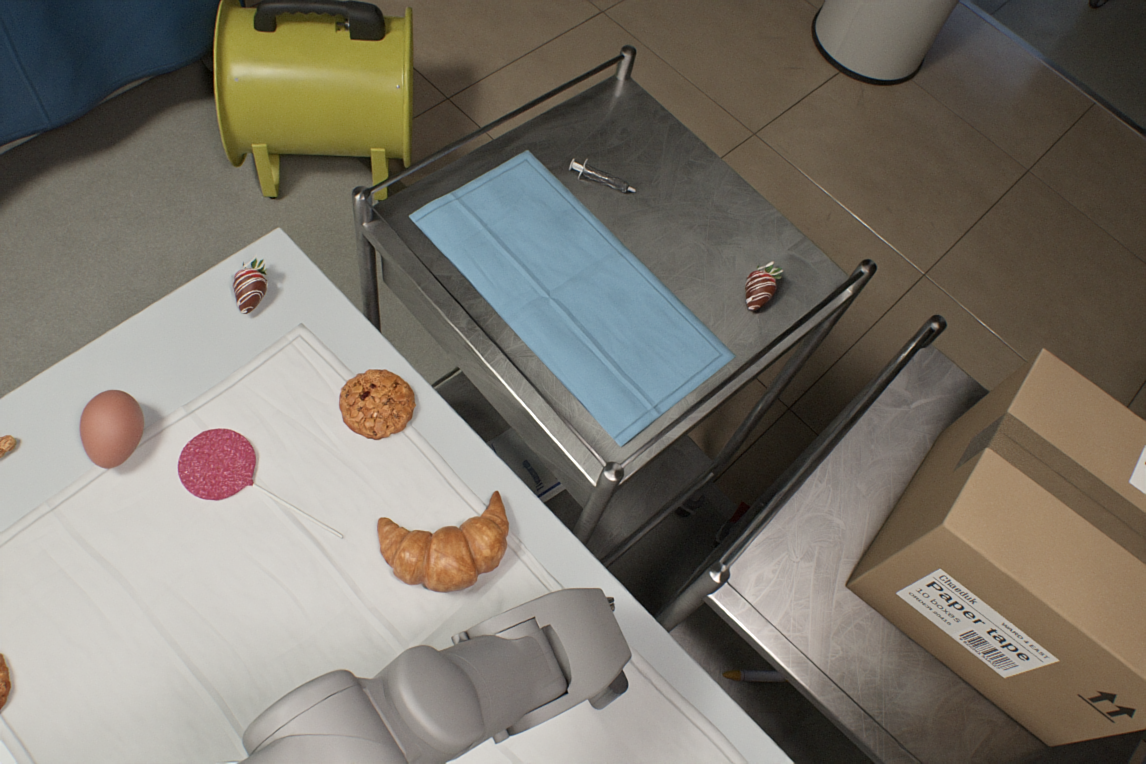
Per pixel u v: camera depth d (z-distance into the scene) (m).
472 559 0.825
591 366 0.982
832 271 1.100
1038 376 0.817
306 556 0.845
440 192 1.074
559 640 0.643
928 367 1.052
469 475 0.908
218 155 2.125
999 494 0.751
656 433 0.960
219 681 0.781
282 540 0.849
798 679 0.855
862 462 0.978
